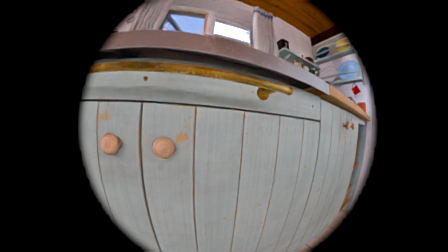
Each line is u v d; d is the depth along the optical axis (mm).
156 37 143
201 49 168
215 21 943
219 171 221
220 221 225
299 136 289
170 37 150
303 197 316
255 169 247
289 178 284
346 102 345
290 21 994
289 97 273
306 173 310
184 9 802
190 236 203
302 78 242
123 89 160
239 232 243
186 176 201
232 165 229
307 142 302
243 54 191
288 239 320
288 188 286
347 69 764
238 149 232
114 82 152
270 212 271
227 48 181
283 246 317
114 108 156
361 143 670
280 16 958
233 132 227
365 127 641
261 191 255
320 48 1051
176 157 195
